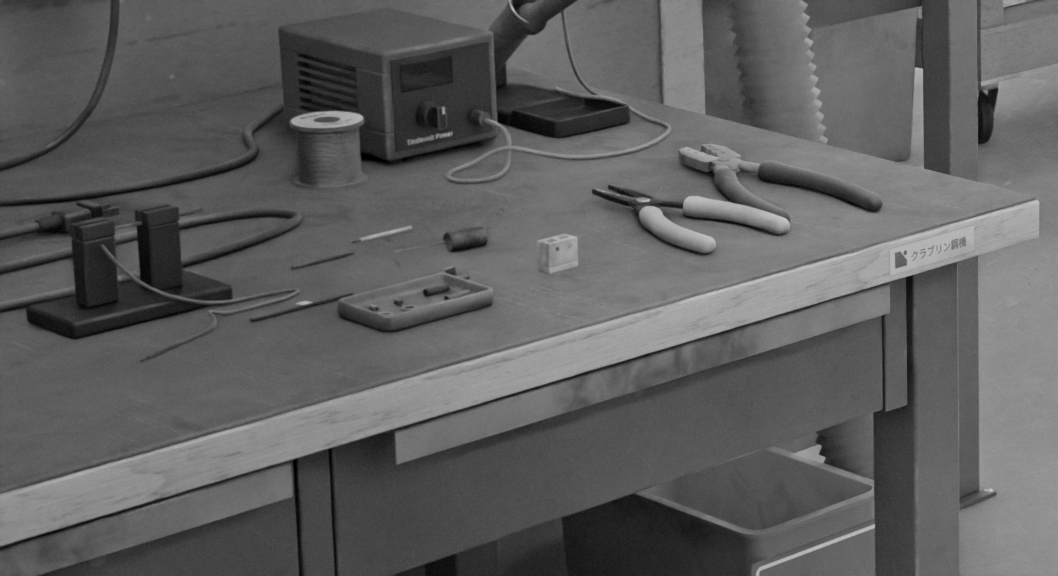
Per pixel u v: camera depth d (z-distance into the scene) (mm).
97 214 2386
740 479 3128
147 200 2468
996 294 4959
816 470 3049
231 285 2250
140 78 2753
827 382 2411
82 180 2526
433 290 2208
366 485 2110
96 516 1908
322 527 2091
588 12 3099
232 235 2373
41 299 2206
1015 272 5075
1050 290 4980
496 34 2723
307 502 2078
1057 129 5985
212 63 2802
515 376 2121
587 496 2254
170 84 2775
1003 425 4366
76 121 2592
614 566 3043
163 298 2180
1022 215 2466
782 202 2460
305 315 2181
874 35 5630
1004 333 4766
